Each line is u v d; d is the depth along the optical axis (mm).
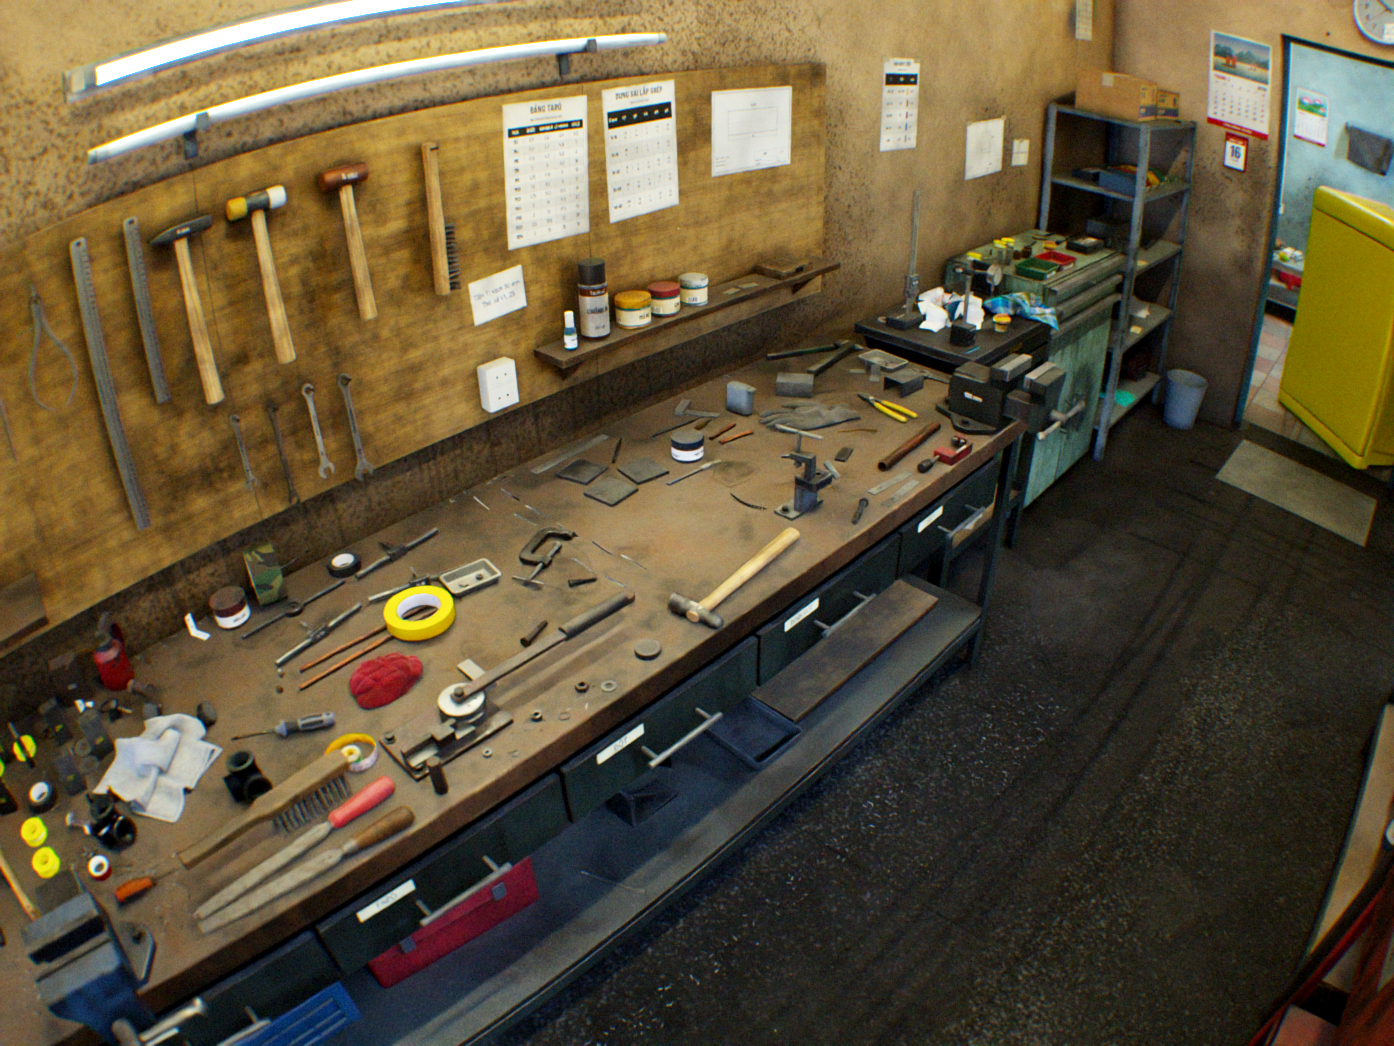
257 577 1510
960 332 2468
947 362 2482
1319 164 6089
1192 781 2234
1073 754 2367
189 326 1319
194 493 1435
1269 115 3230
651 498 1879
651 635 1509
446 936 1626
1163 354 4171
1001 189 3235
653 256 2049
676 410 2200
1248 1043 1480
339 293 1517
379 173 1478
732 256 2243
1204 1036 1549
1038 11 3002
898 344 2552
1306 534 3267
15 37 883
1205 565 3108
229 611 1489
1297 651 2655
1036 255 3029
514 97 1614
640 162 1910
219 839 1036
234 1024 1012
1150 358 4164
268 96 1211
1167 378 4038
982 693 2599
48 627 1265
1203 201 3701
